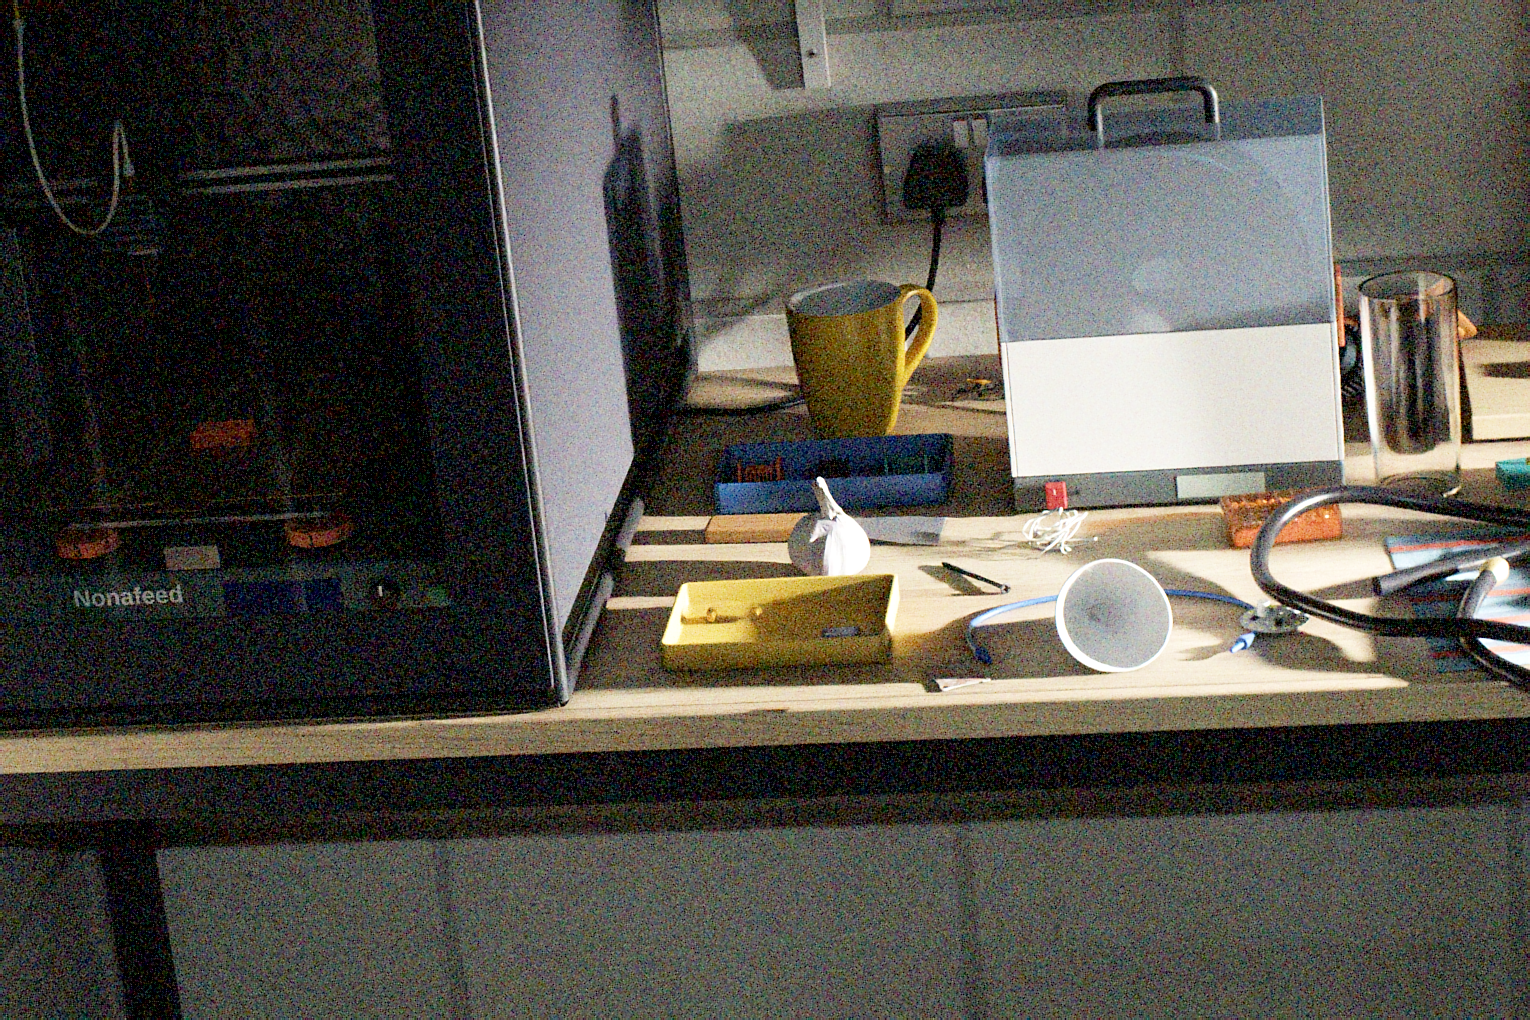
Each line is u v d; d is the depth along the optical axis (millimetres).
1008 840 3198
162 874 3366
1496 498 2634
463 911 3319
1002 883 3212
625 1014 3321
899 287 2926
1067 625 2464
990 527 2705
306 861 3333
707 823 3248
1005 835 3197
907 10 2985
